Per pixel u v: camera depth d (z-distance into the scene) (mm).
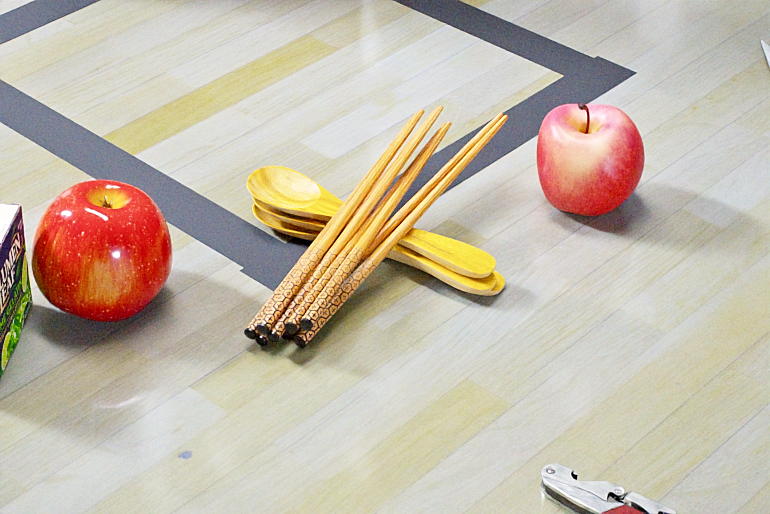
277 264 1062
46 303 1028
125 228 979
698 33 1306
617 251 1078
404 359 990
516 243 1084
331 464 918
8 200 1114
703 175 1149
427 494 901
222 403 957
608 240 1088
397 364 986
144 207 995
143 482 906
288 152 1165
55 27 1300
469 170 1150
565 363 989
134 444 929
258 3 1336
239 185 1132
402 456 924
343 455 924
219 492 900
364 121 1199
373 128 1192
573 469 903
